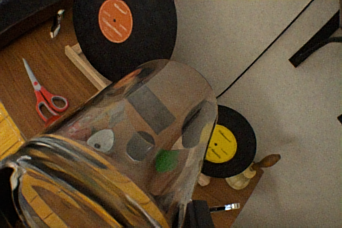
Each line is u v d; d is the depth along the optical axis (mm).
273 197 689
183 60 606
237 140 462
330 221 553
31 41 564
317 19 318
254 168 509
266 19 390
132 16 443
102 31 503
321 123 427
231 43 478
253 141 447
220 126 469
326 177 488
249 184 576
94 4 479
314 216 596
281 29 381
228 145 474
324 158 466
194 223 68
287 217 698
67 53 568
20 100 487
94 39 527
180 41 572
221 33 479
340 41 219
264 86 485
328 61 346
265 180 668
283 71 430
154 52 455
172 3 386
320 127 434
